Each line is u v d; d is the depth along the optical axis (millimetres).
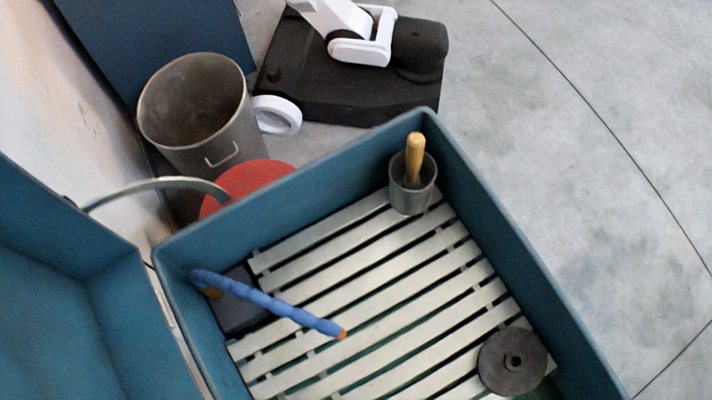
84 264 612
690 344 1372
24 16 907
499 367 707
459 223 840
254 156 1532
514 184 1666
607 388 587
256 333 777
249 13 2064
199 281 605
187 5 1331
